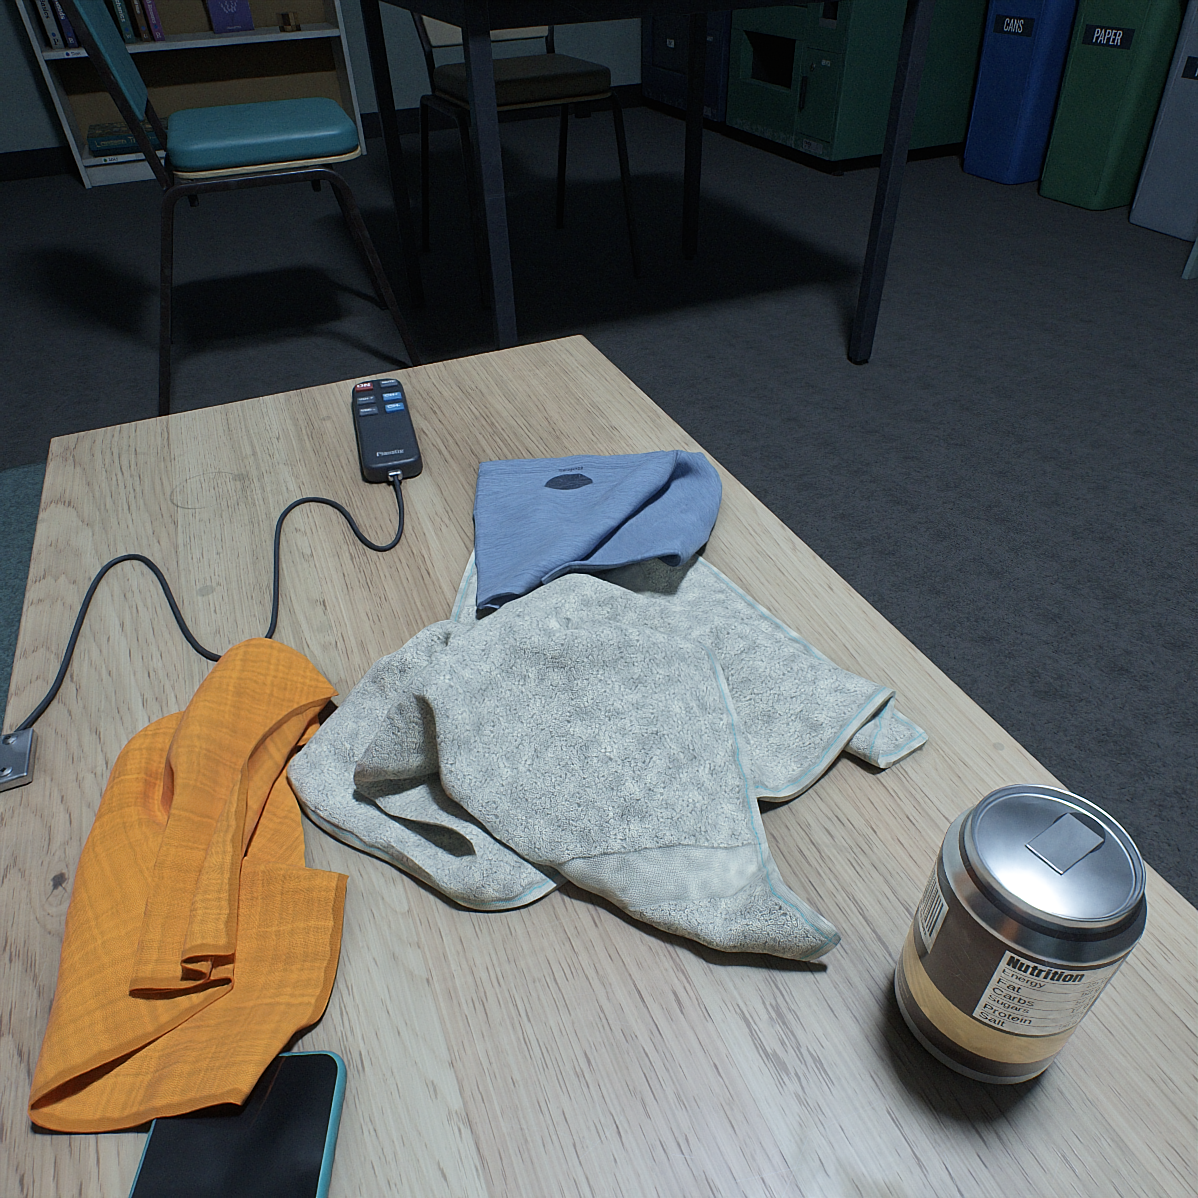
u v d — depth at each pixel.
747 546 0.638
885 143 1.608
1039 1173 0.322
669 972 0.387
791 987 0.380
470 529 0.668
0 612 1.286
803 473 1.528
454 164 3.446
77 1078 0.359
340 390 0.869
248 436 0.799
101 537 0.676
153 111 1.769
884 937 0.397
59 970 0.385
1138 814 0.949
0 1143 0.342
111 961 0.384
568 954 0.396
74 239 2.805
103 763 0.495
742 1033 0.366
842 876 0.422
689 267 2.397
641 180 3.154
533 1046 0.364
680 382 1.831
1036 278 2.242
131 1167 0.334
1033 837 0.299
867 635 0.558
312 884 0.412
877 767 0.474
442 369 0.900
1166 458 1.527
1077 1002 0.294
